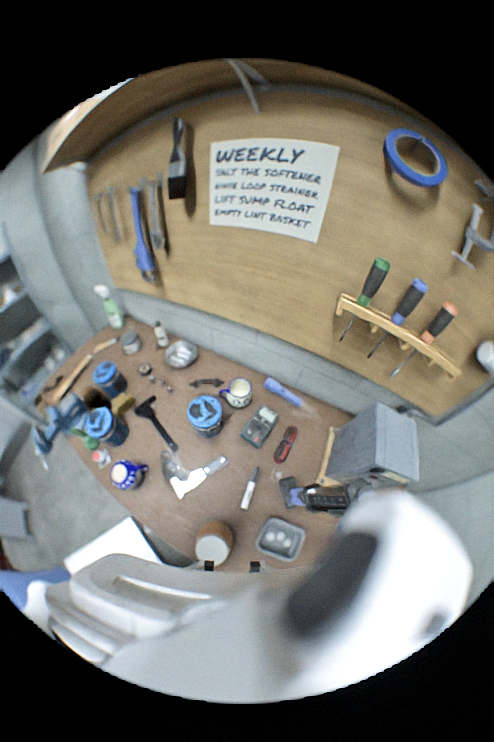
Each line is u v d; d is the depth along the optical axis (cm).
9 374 73.4
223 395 60.1
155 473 45.1
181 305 64.3
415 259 19.3
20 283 59.1
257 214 28.3
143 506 38.7
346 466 38.1
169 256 46.1
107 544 35.7
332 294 34.8
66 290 106.6
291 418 60.4
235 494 44.3
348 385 54.1
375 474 31.0
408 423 33.9
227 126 12.7
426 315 24.8
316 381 60.7
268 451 52.8
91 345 74.6
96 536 75.8
